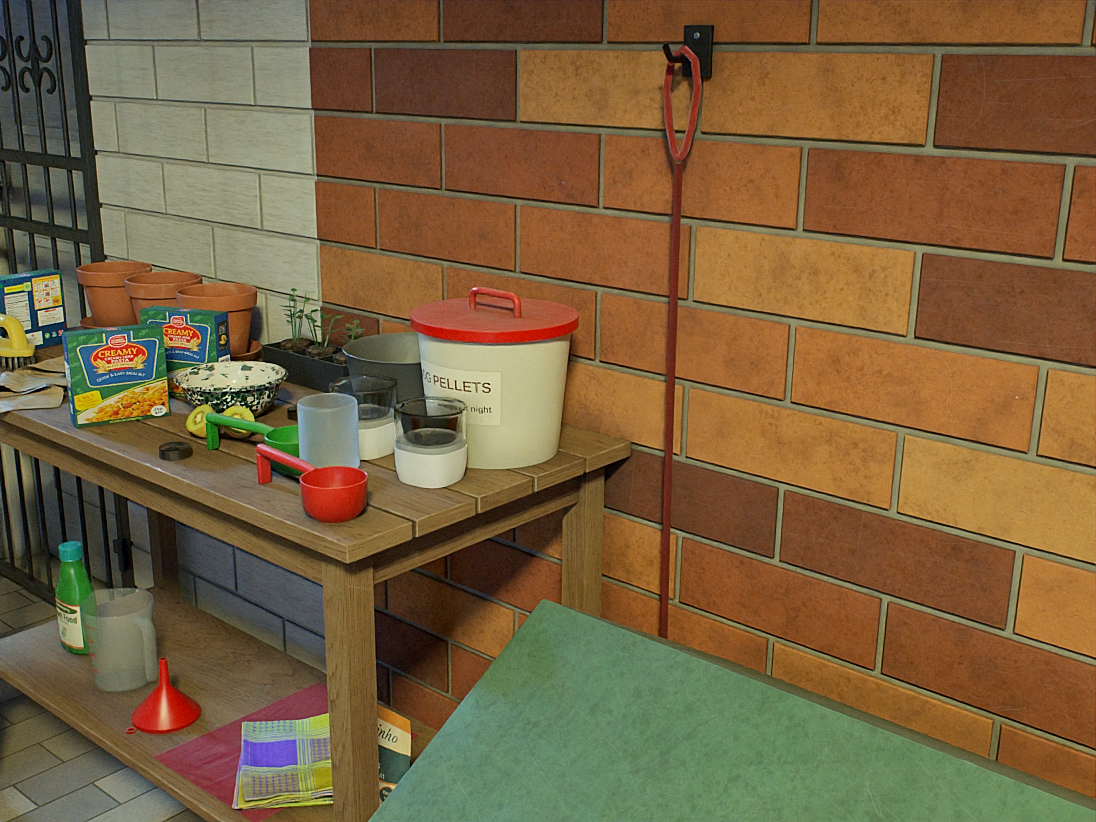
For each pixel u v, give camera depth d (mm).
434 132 1793
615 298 1635
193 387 1672
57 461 1771
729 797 1035
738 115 1453
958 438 1362
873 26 1321
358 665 1389
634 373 1648
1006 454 1330
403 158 1848
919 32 1290
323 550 1328
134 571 2683
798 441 1493
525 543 1848
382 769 1665
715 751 1073
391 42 1822
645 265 1590
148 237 2363
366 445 1559
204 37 2112
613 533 1725
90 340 1665
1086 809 929
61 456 1759
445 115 1771
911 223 1340
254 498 1431
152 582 2639
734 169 1473
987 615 1377
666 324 1588
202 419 1635
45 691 2080
